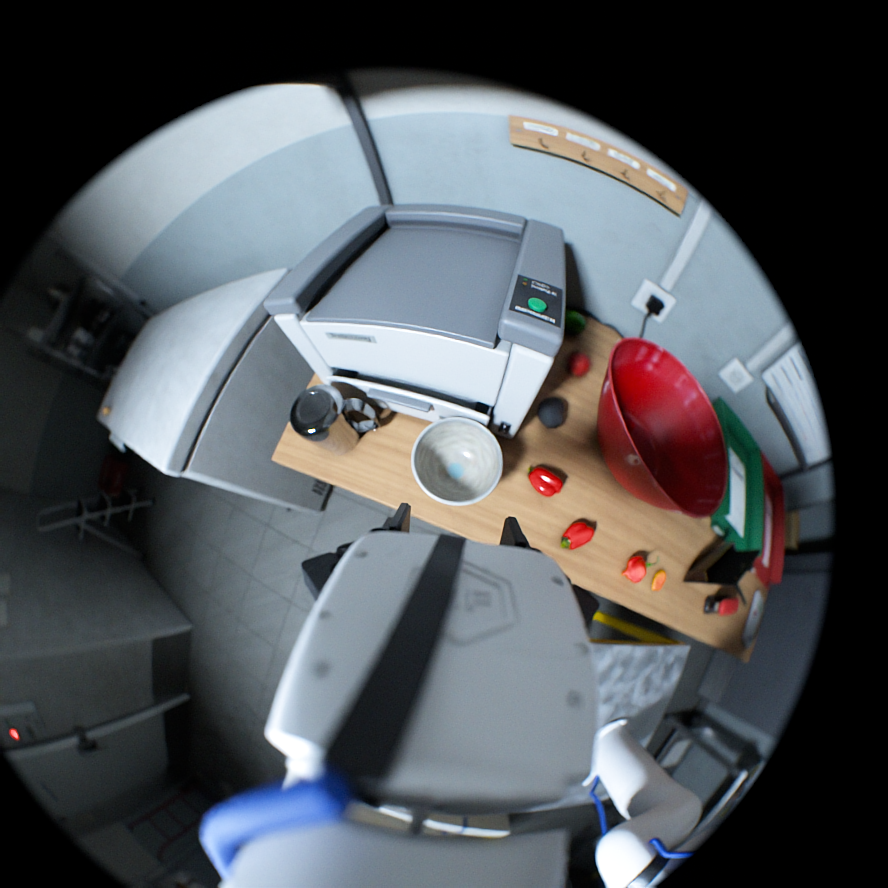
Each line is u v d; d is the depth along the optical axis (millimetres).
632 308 257
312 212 316
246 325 460
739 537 211
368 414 372
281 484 878
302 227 369
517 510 370
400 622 64
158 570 1557
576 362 331
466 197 216
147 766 800
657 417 285
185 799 1046
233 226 335
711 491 179
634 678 273
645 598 295
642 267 151
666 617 274
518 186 145
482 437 337
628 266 174
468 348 226
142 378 560
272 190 228
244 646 1296
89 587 906
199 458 521
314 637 69
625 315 288
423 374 310
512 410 298
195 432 481
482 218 194
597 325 356
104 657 700
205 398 466
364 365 339
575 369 338
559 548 348
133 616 1049
